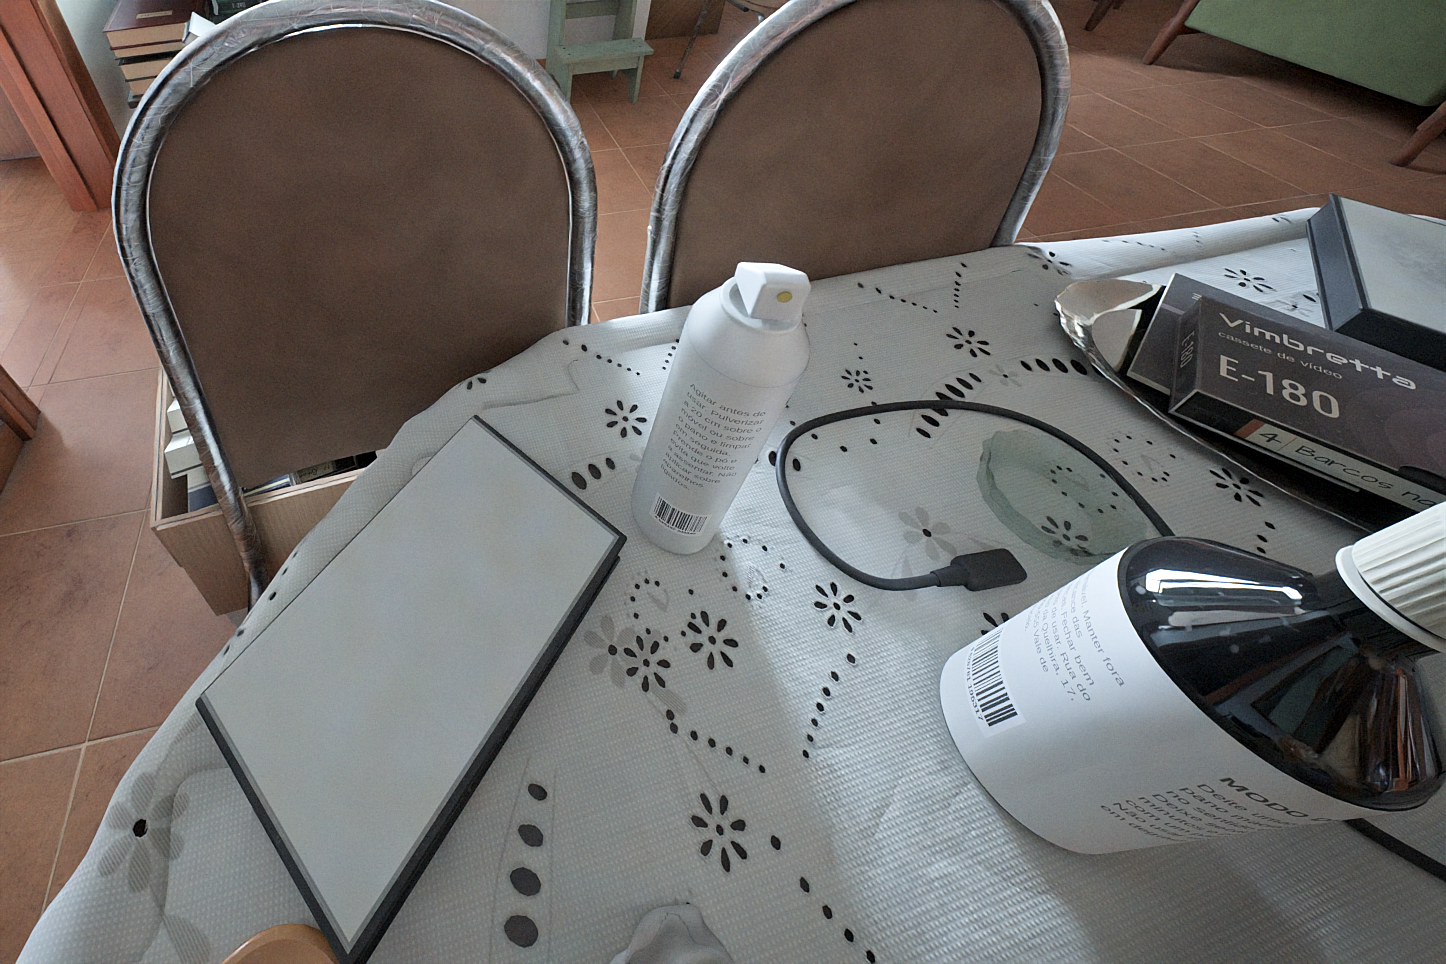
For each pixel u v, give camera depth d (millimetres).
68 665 922
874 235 521
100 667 919
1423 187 1823
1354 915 244
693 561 351
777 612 330
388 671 286
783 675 308
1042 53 470
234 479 567
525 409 434
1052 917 244
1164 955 236
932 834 263
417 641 295
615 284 1546
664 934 232
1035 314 496
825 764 282
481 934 243
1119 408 426
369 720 272
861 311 503
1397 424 362
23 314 1492
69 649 938
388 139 411
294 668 287
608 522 339
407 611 305
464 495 352
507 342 519
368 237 445
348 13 373
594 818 268
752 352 242
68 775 823
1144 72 2454
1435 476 341
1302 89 2322
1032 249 578
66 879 748
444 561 324
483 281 482
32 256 1661
